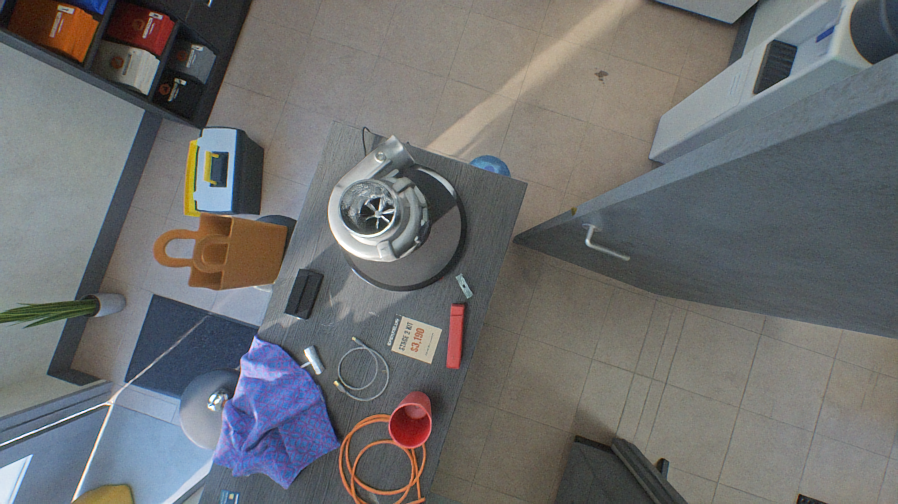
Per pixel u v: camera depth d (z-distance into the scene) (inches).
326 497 29.40
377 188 19.56
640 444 67.70
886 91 7.76
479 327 29.94
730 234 19.59
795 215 14.51
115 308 67.20
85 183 61.50
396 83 71.27
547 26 71.57
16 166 51.93
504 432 67.99
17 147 51.37
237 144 61.34
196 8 59.51
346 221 18.82
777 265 22.07
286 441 27.33
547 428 67.97
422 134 70.76
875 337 68.28
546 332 68.80
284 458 26.74
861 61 34.37
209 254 36.68
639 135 70.42
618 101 70.76
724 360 68.30
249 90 71.51
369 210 21.43
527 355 68.62
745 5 64.87
